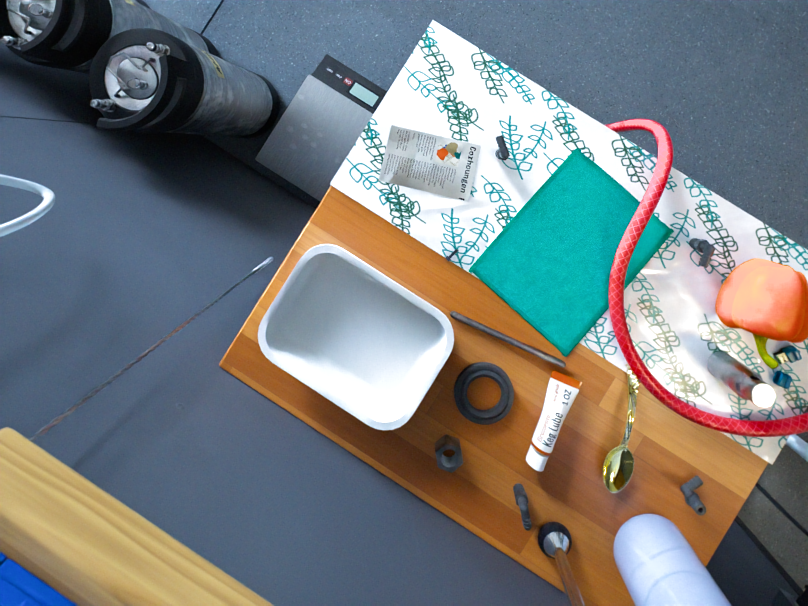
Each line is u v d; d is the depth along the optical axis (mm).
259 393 515
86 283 516
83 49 888
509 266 511
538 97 519
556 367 509
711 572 736
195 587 127
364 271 477
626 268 486
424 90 521
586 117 517
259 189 1253
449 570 441
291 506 406
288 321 511
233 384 504
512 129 518
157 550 130
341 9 1438
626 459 500
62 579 118
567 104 518
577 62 1420
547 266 511
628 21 1421
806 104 1403
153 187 862
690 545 500
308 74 1433
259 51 1438
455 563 453
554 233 512
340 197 520
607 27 1422
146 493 344
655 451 504
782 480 1367
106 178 784
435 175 517
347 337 510
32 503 123
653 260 510
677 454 504
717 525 500
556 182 514
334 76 1394
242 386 509
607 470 501
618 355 507
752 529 1364
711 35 1415
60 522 123
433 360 479
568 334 508
